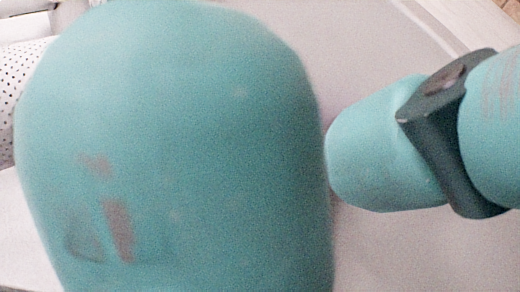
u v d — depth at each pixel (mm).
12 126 137
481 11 239
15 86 133
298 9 118
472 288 92
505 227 80
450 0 173
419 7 98
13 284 300
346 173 52
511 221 78
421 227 104
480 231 87
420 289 109
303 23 119
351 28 105
